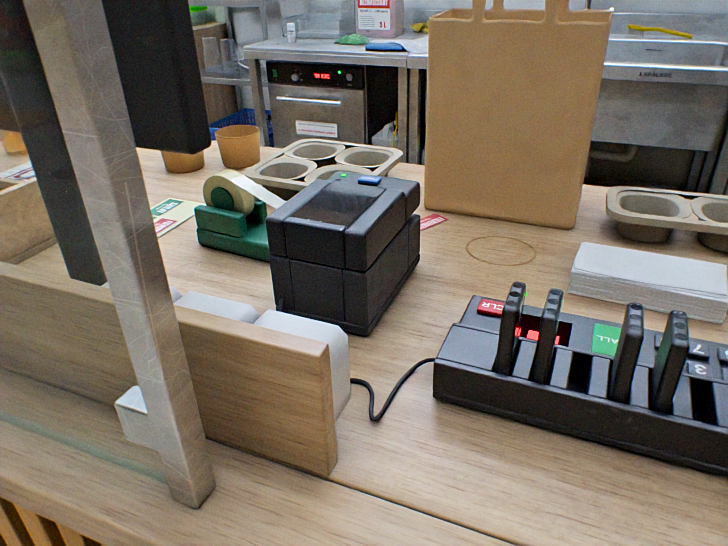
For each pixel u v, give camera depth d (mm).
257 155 1103
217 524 426
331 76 2343
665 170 2556
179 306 456
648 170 2584
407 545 407
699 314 629
